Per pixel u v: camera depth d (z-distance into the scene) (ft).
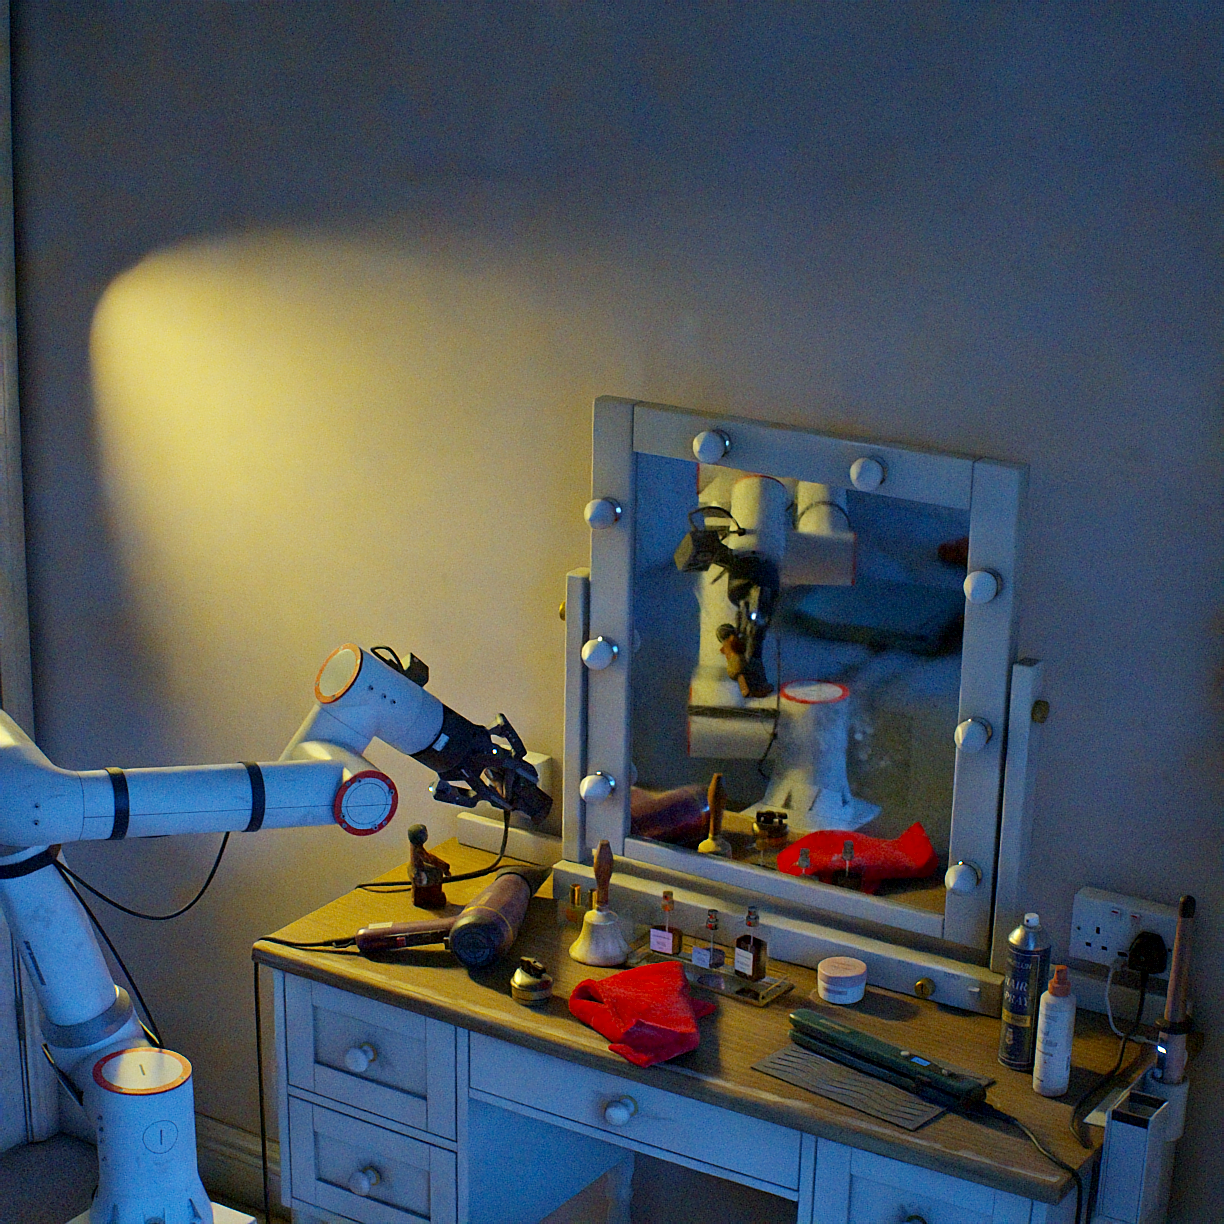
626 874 11.927
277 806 9.874
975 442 10.807
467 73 11.671
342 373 12.468
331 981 11.309
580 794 11.932
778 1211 12.337
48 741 14.183
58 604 13.877
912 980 11.135
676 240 11.320
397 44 11.832
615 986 10.970
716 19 10.944
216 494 13.081
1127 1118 9.863
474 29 11.593
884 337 10.908
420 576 12.520
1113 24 10.025
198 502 13.159
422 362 12.201
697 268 11.300
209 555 13.207
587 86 11.360
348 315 12.363
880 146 10.695
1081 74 10.150
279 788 9.878
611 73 11.280
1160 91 9.995
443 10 11.654
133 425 13.269
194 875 13.835
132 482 13.369
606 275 11.552
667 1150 10.657
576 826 11.977
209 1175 14.304
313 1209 11.833
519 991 11.018
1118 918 10.852
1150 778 10.758
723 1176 10.529
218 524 13.123
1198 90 9.911
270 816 9.879
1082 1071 10.516
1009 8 10.238
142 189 12.854
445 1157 11.309
